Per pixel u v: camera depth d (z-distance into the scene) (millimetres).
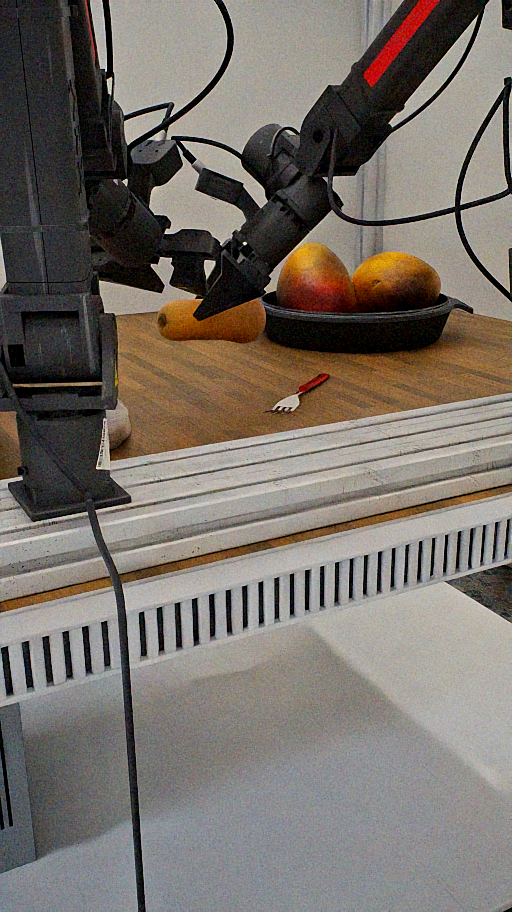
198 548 627
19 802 1032
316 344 1267
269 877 1038
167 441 884
